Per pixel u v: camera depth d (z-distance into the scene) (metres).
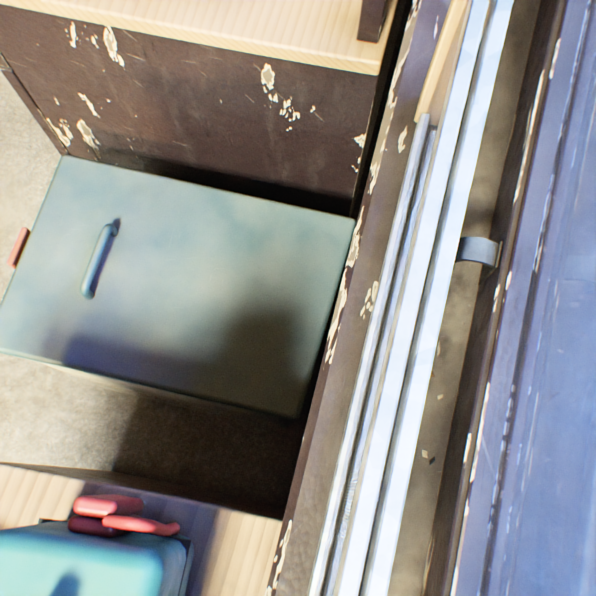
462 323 0.594
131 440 1.477
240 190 1.205
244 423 1.485
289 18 0.782
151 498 0.636
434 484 0.561
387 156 0.632
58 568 0.463
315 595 0.509
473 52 0.373
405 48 0.662
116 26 0.803
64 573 0.463
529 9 0.667
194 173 1.176
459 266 0.606
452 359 0.586
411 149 0.616
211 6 0.785
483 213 0.618
